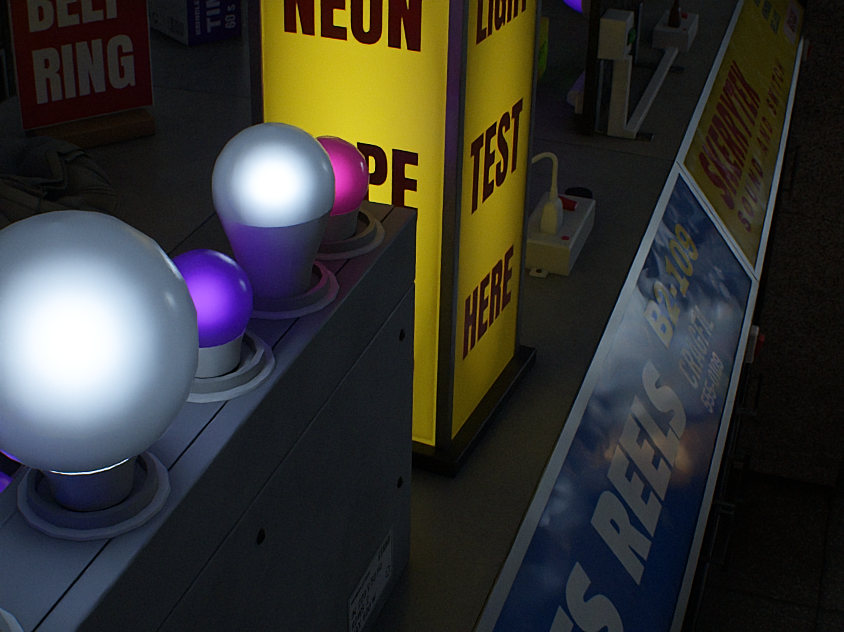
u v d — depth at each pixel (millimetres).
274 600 587
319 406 601
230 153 568
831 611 2767
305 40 804
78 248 405
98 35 1415
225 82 1636
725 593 2826
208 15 1768
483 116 829
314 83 816
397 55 781
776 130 1874
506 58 847
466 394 930
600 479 971
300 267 593
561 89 1639
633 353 1117
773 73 2035
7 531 447
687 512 1063
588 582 891
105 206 1219
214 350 530
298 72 817
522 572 834
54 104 1424
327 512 641
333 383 615
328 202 579
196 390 529
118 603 432
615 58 1433
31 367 391
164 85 1625
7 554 436
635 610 925
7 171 1243
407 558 818
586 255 1218
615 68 1454
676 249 1313
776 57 2111
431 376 886
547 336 1081
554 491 911
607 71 1534
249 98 1586
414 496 884
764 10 2217
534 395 1001
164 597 468
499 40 825
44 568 431
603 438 1004
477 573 814
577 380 1021
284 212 563
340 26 788
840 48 2652
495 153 869
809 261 2914
